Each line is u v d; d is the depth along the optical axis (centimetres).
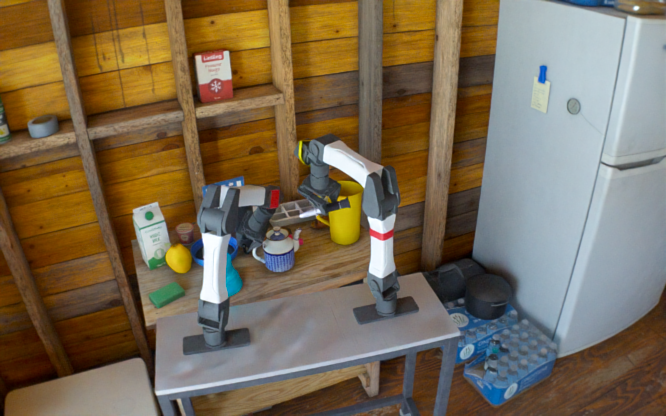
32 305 195.7
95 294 222.6
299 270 182.7
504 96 231.4
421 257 297.8
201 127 209.8
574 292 215.2
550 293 230.4
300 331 150.6
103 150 196.7
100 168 199.0
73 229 205.0
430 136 260.3
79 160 193.8
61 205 198.4
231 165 223.4
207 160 217.5
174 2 169.2
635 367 231.0
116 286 225.4
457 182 284.4
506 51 222.4
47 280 209.5
